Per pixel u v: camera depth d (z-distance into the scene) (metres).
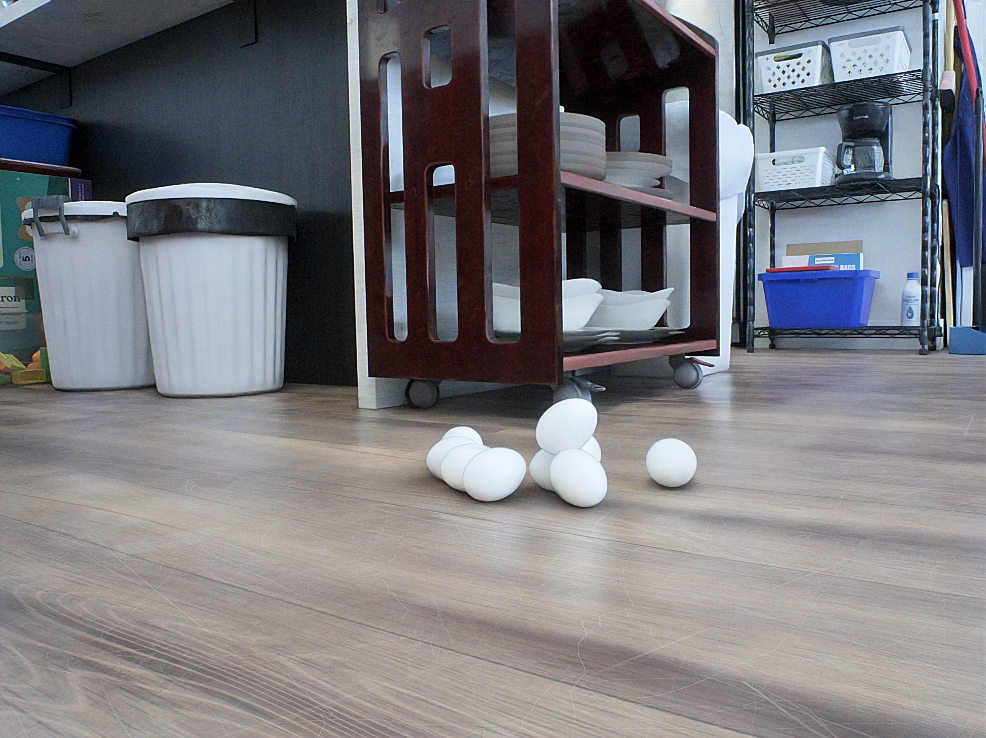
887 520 0.549
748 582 0.433
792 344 2.751
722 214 1.759
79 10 1.797
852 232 2.624
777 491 0.644
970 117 2.493
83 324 1.630
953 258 2.687
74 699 0.311
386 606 0.409
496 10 1.145
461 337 1.090
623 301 1.372
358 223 1.240
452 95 1.069
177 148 1.940
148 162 2.015
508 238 1.547
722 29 2.787
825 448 0.831
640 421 1.060
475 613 0.397
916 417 1.040
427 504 0.626
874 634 0.359
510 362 1.047
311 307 1.704
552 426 0.621
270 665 0.341
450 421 1.097
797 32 2.673
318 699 0.310
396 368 1.163
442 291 1.379
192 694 0.315
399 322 1.287
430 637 0.369
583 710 0.298
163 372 1.488
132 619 0.395
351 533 0.547
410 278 1.135
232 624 0.388
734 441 0.887
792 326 2.510
